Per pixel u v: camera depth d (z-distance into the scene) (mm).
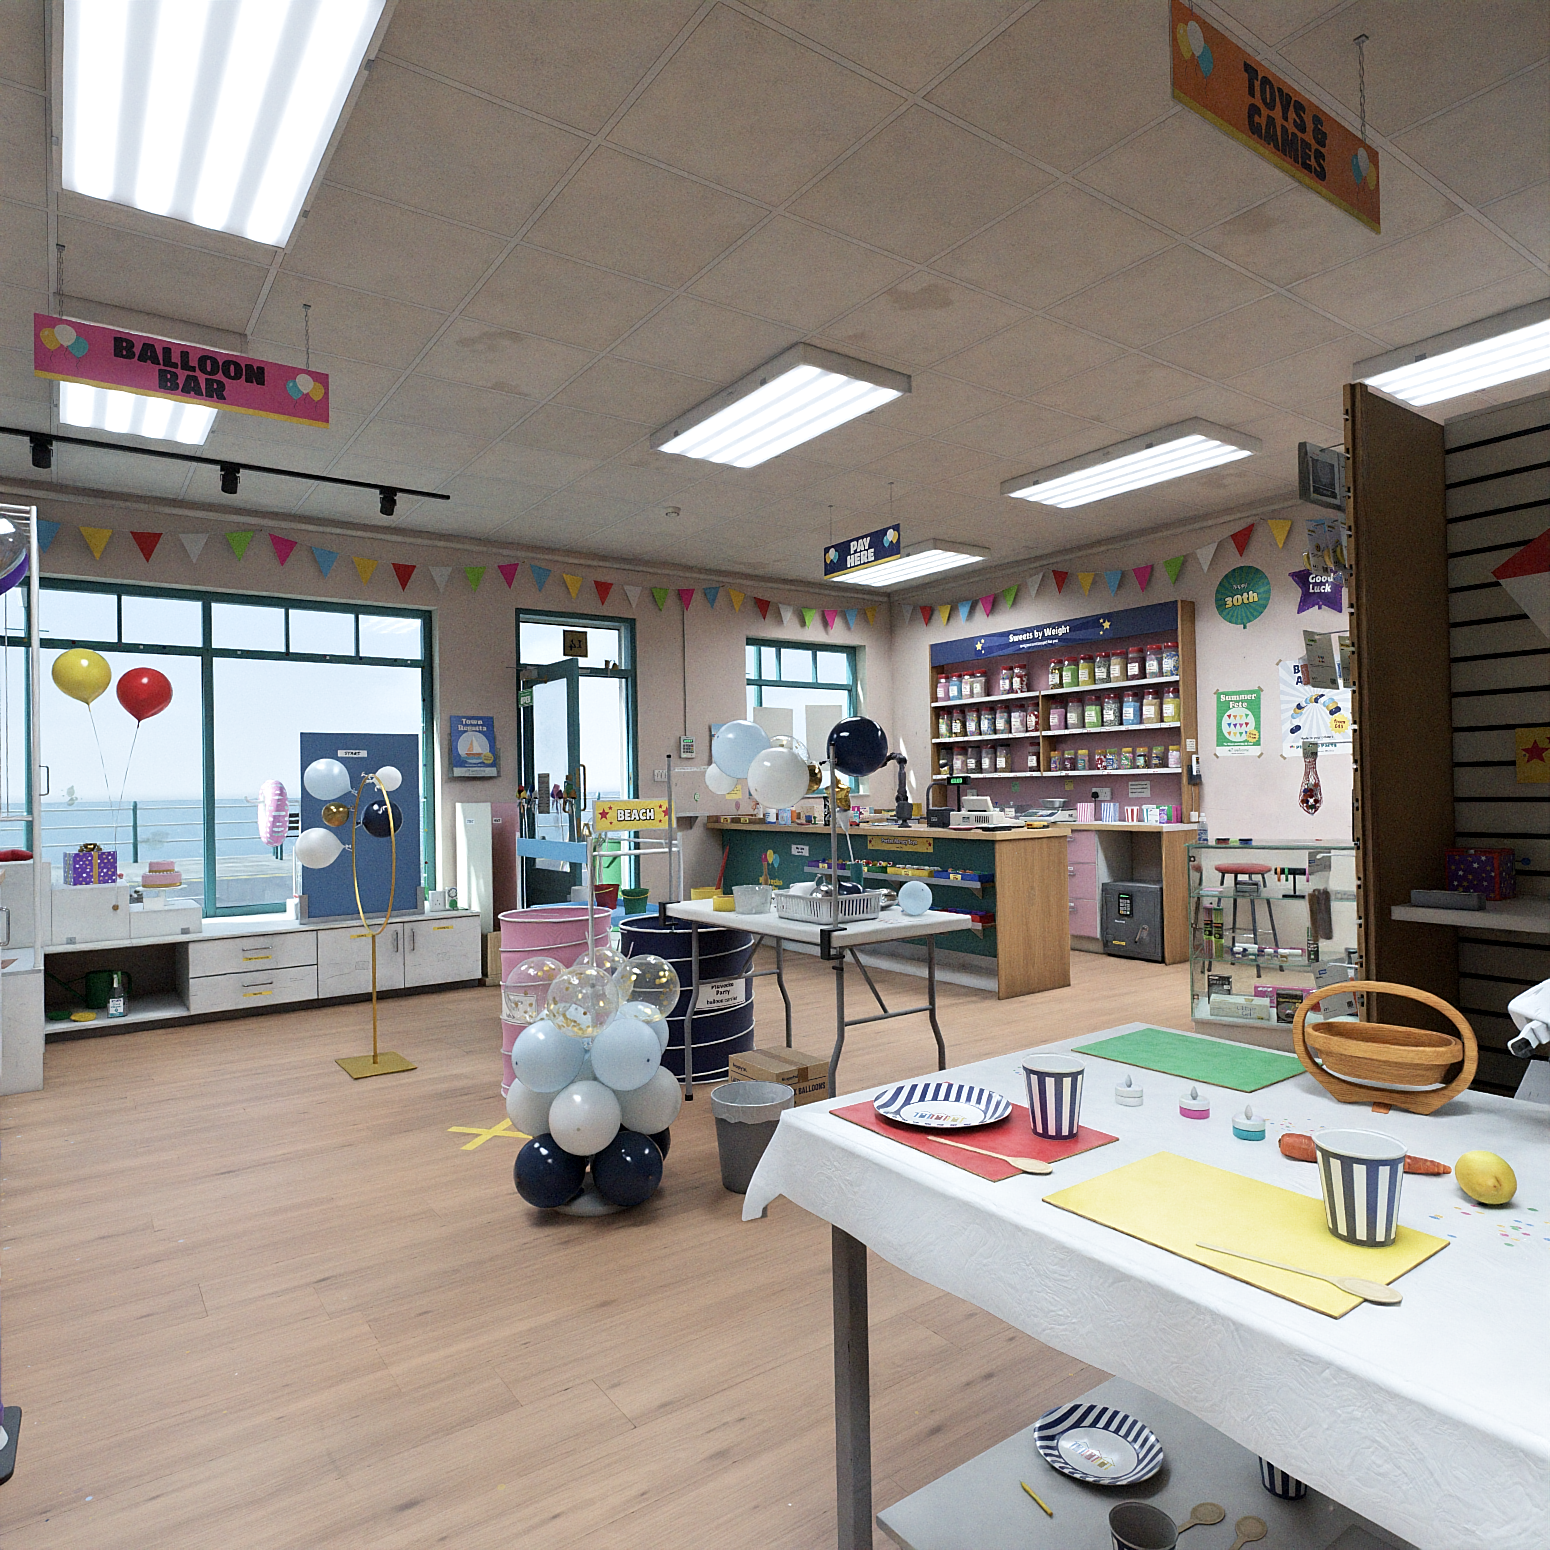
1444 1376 736
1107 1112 1336
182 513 5888
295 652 6377
